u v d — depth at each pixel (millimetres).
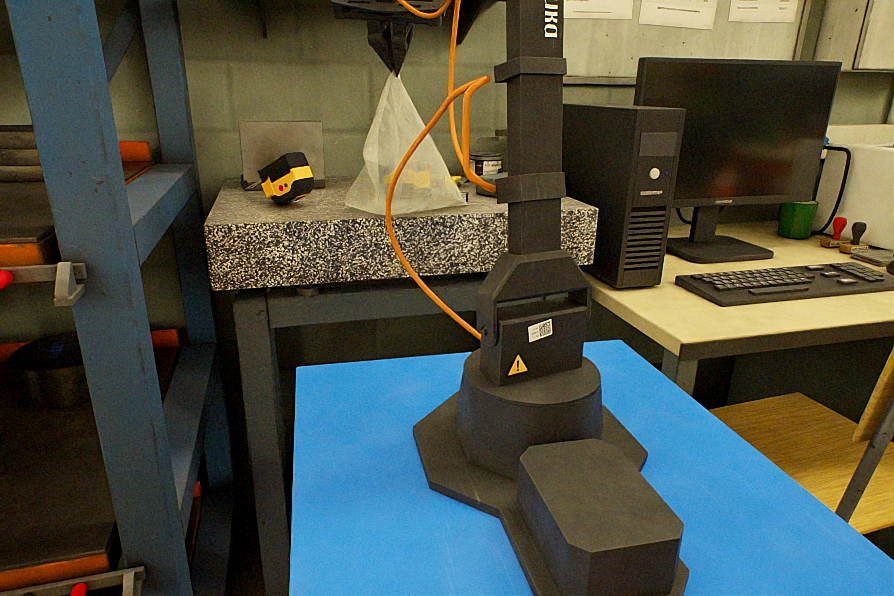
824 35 1566
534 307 516
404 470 523
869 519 975
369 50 1301
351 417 605
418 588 402
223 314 1405
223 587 1189
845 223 1425
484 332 494
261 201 1016
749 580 413
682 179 1303
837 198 1481
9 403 1069
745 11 1492
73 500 826
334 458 539
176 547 773
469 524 460
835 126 1642
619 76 1460
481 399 498
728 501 491
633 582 379
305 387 663
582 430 493
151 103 1223
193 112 1248
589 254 1027
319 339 1490
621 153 1063
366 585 403
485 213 952
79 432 984
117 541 783
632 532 379
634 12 1418
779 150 1346
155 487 727
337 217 904
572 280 508
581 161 1205
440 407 609
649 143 1031
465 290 1019
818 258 1355
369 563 422
